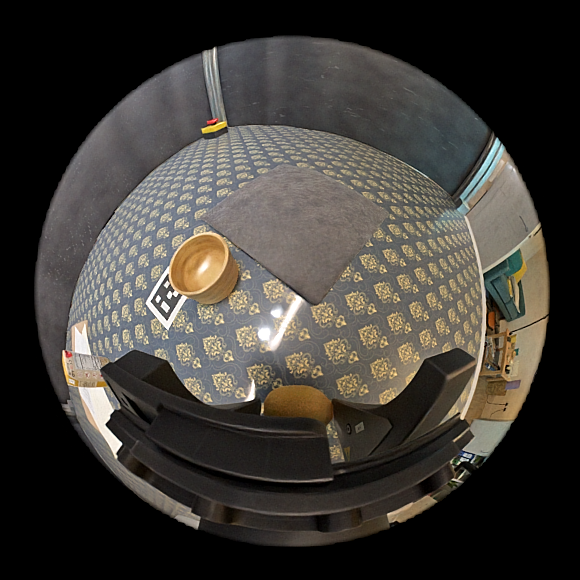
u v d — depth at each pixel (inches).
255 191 8.02
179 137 11.39
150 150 8.97
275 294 6.39
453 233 8.37
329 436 4.52
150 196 9.26
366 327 6.00
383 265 6.93
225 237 7.28
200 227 7.55
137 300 6.13
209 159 10.65
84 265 7.10
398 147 10.64
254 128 14.17
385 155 12.07
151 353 5.33
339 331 5.95
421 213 8.61
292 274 6.25
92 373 2.65
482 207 24.74
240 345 5.72
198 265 6.35
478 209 27.84
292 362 5.57
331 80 5.38
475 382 4.55
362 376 5.37
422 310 6.23
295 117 12.44
